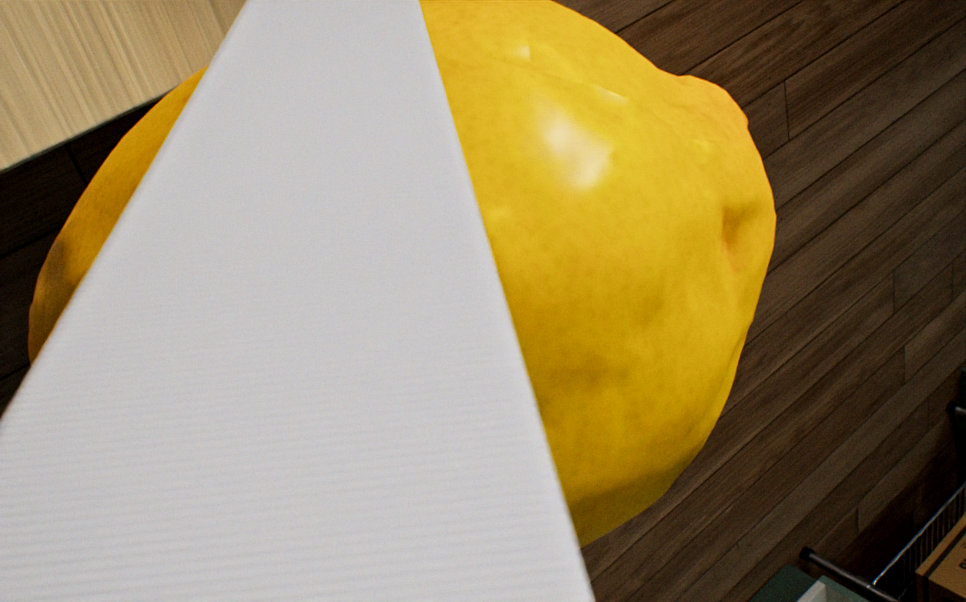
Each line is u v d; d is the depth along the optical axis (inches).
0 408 37.41
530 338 2.46
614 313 2.51
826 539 85.00
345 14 2.34
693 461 68.34
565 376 2.53
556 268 2.43
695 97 2.97
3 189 35.07
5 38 6.03
